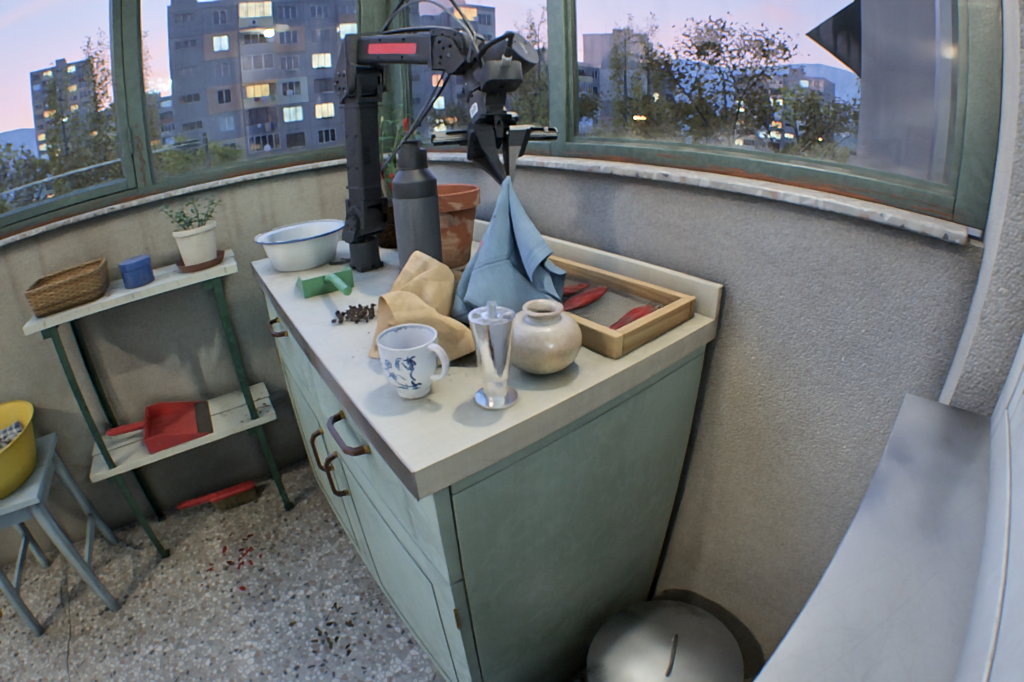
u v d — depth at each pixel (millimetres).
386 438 418
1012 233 233
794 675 147
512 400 467
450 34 586
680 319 628
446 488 414
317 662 859
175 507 1273
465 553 459
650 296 690
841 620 166
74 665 665
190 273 988
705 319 644
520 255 586
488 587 507
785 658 157
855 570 191
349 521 970
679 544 849
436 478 394
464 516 439
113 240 975
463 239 882
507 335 433
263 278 903
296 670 830
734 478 708
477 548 469
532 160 851
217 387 1290
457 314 578
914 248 410
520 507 492
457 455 402
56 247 868
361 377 523
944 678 113
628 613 743
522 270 583
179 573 1033
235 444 1374
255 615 955
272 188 1234
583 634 760
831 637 159
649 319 576
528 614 594
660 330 598
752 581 713
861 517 225
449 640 579
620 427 570
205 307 1205
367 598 1046
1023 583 101
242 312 1284
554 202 887
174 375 1189
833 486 559
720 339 674
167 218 968
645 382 574
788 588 649
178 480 1264
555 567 590
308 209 1325
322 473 1106
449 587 470
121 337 1055
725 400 692
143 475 1179
